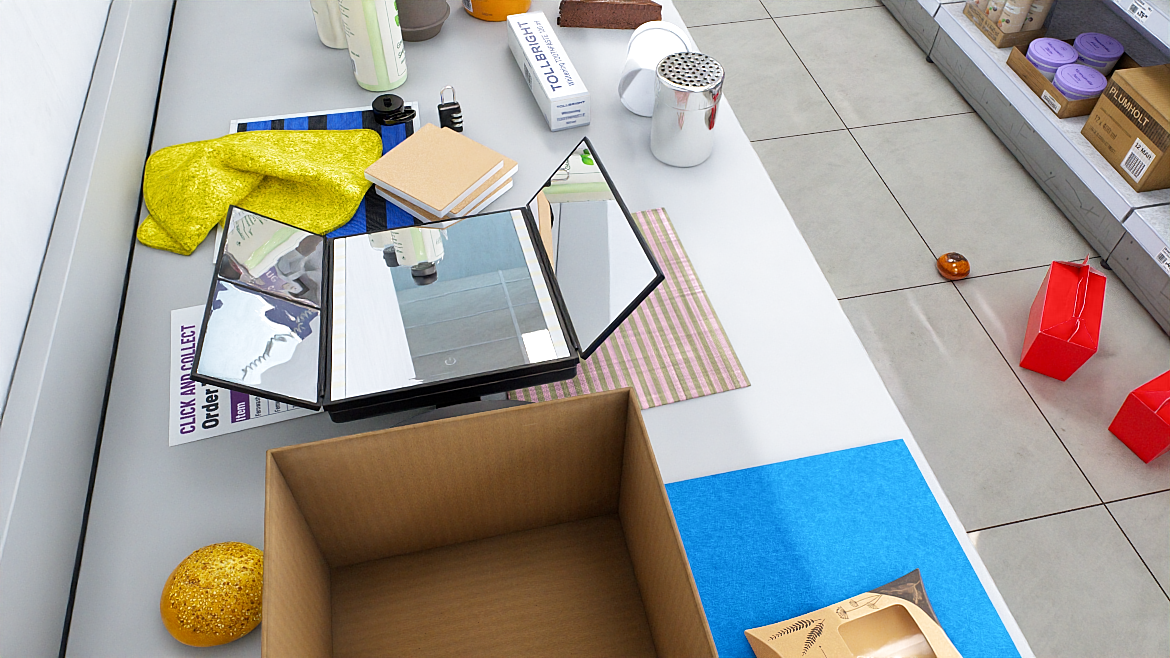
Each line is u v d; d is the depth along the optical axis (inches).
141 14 38.15
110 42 34.98
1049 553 61.68
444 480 21.63
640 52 36.73
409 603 23.26
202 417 27.30
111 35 35.32
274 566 17.84
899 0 106.70
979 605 23.41
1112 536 62.60
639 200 34.30
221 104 38.20
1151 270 75.14
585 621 22.99
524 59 38.80
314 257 30.01
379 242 31.06
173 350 29.04
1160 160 73.36
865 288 78.49
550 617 23.05
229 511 25.20
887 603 22.72
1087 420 69.23
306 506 21.17
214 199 32.51
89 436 26.22
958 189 87.63
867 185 87.90
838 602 22.96
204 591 22.15
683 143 34.65
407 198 32.58
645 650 22.50
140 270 31.52
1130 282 77.67
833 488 25.72
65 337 25.69
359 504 21.63
